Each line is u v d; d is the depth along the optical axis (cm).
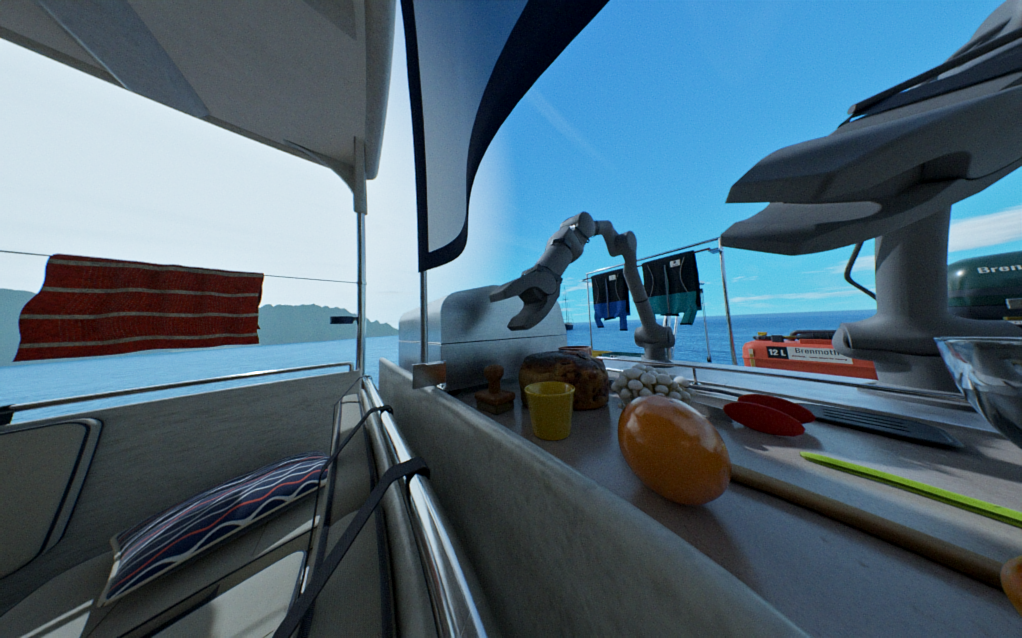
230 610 60.3
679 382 31.4
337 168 133.5
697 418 18.5
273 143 125.1
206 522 73.0
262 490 80.1
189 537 70.5
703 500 17.4
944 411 42.9
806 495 19.7
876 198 21.9
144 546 71.4
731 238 24.7
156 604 66.5
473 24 13.5
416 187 37.7
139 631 64.1
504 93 10.7
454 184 31.0
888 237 45.9
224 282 108.0
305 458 94.8
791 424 29.1
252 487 81.1
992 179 20.9
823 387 52.6
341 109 106.6
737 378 59.4
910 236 44.6
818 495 19.8
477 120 13.3
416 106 37.9
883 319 48.5
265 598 60.9
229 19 85.1
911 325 46.7
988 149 19.2
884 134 18.4
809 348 113.1
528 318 41.4
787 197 20.0
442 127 34.1
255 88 102.3
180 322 101.2
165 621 65.4
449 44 31.5
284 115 111.3
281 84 99.7
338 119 111.0
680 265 172.7
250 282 110.9
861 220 20.8
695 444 17.1
